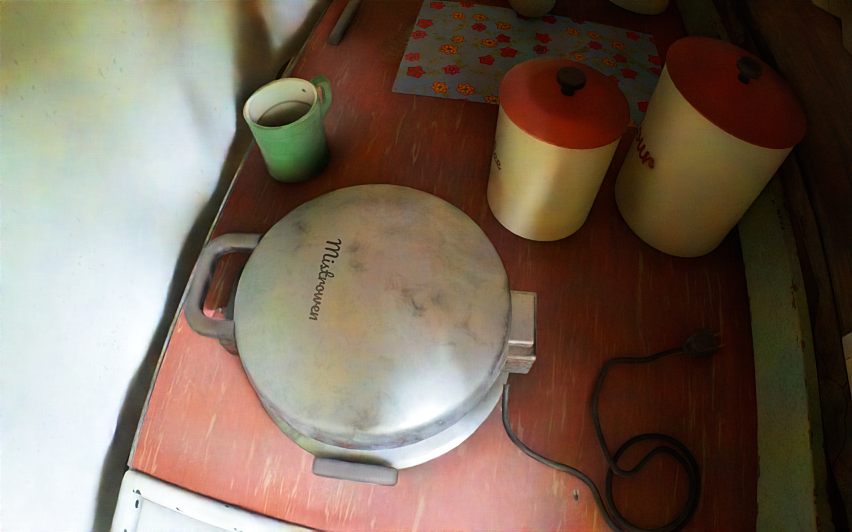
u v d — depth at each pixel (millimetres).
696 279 500
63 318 378
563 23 719
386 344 348
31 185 307
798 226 488
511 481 406
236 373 454
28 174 301
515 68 440
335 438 341
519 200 478
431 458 401
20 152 289
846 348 296
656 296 491
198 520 390
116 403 480
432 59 668
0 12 257
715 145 375
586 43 693
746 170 380
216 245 411
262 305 369
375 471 378
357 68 662
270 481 405
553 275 503
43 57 300
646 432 423
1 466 311
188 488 398
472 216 539
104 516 438
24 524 325
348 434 335
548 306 487
